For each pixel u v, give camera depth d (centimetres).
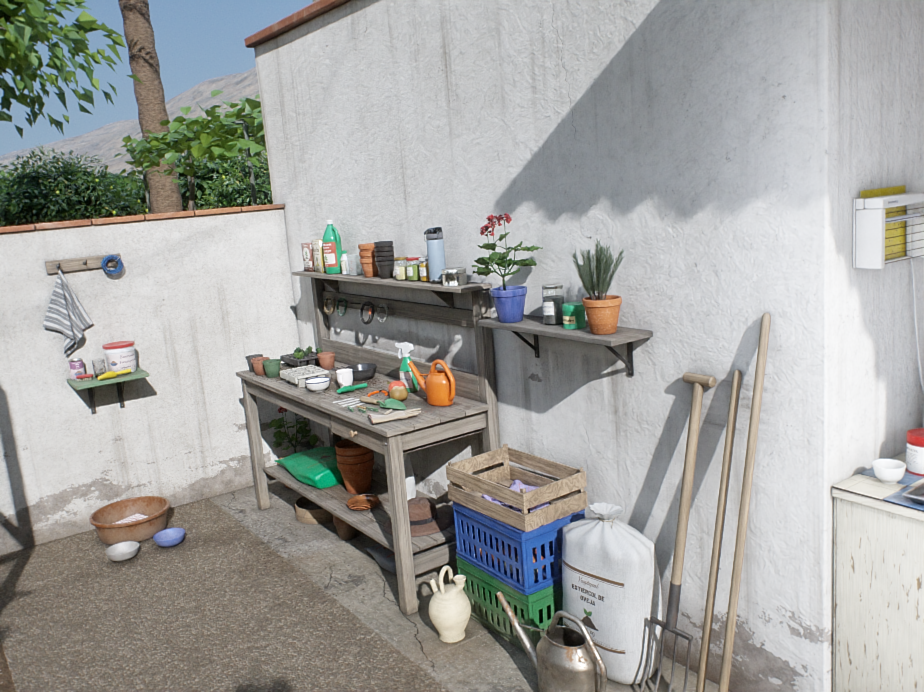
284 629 362.9
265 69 528.8
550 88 318.0
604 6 288.8
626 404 314.1
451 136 376.1
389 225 435.5
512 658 327.0
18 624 386.6
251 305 536.2
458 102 367.3
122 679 334.3
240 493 536.7
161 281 502.5
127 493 504.7
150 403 506.7
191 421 522.4
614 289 308.8
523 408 367.7
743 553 259.7
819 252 238.8
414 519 391.7
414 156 404.1
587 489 341.5
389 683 317.0
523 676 314.6
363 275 450.7
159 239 499.0
